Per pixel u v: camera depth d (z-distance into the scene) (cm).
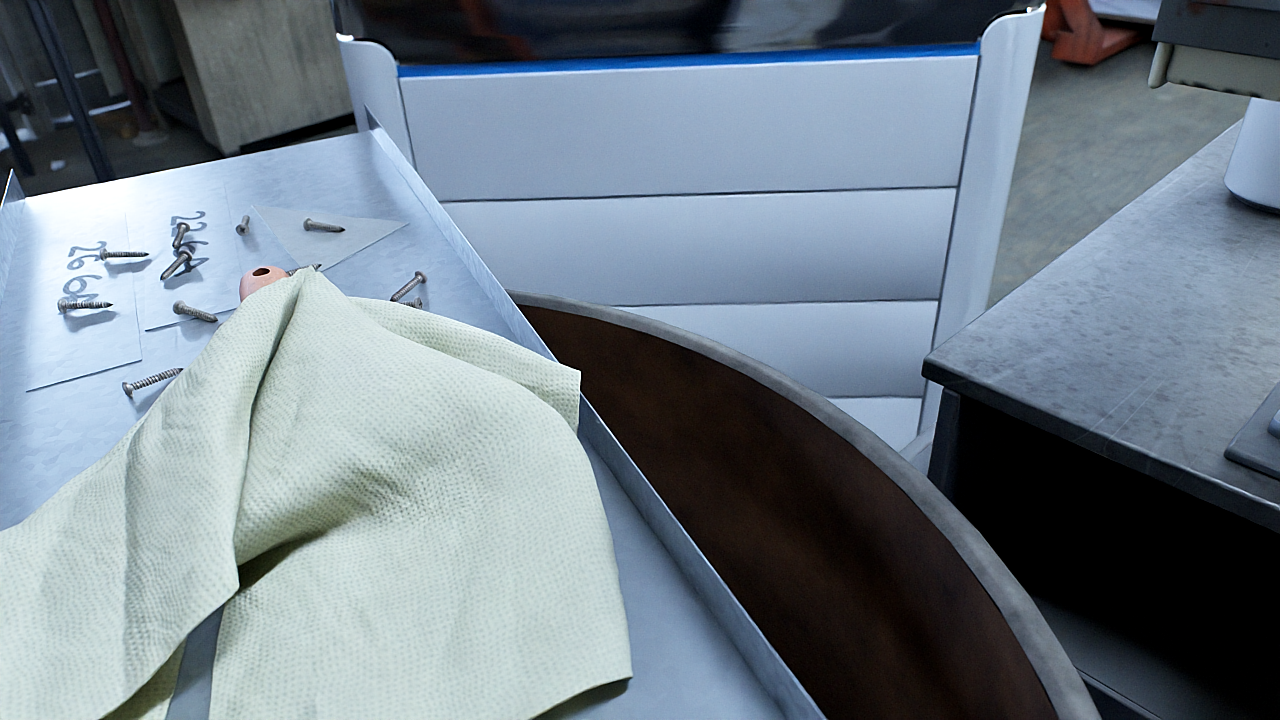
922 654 36.1
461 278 49.4
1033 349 42.8
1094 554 50.5
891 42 91.7
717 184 101.4
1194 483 35.5
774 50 92.8
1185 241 50.7
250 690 27.4
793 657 47.9
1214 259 48.9
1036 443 53.9
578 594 28.4
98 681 26.8
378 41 95.6
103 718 27.2
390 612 29.2
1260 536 51.0
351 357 33.1
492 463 32.2
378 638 28.4
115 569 29.4
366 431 31.1
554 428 32.8
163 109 334.1
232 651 28.7
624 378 47.2
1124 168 270.1
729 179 101.0
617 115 97.5
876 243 104.6
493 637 28.0
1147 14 351.9
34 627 28.4
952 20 90.2
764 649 26.2
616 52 93.7
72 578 29.6
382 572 30.6
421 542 31.5
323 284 37.6
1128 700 42.9
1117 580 48.9
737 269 107.4
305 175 63.1
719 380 42.8
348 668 27.5
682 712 26.6
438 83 96.5
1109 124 299.8
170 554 28.2
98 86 365.4
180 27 279.7
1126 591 48.3
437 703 26.5
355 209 57.9
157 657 26.5
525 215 104.8
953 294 107.9
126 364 44.0
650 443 48.7
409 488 32.2
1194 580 48.6
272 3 292.8
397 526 32.1
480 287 48.5
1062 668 27.3
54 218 59.3
